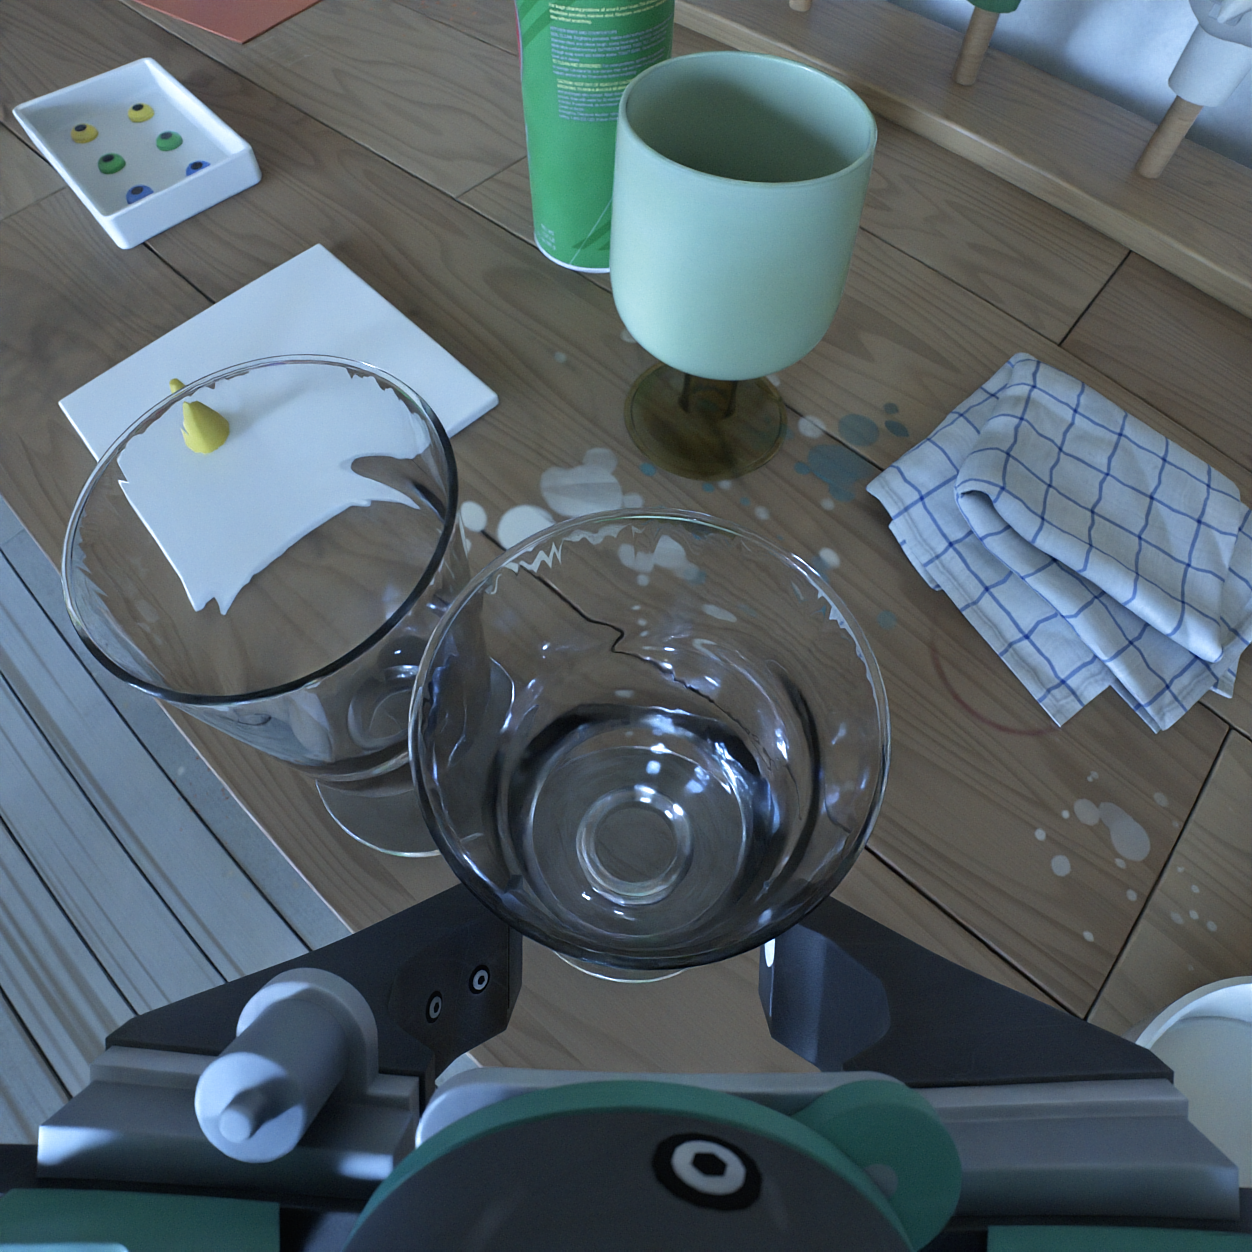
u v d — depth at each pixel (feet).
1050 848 0.859
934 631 0.986
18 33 1.649
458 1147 0.197
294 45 1.634
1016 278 1.312
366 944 0.409
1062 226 1.394
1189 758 0.912
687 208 0.700
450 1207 0.171
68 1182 0.250
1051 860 0.853
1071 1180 0.247
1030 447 1.032
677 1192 0.165
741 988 0.788
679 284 0.777
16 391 1.136
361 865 0.834
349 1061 0.278
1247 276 1.268
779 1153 0.190
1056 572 0.976
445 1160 0.193
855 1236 0.172
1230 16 1.052
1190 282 1.330
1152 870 0.847
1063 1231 0.238
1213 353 1.253
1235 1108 0.665
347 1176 0.251
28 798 3.673
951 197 1.415
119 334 1.195
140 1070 0.279
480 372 1.163
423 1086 0.291
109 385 1.114
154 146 1.424
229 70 1.584
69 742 3.820
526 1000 0.776
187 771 3.783
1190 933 0.814
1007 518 0.980
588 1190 0.166
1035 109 1.490
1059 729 0.927
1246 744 0.921
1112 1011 0.776
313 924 3.476
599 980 0.788
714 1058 0.755
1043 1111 0.274
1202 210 1.355
